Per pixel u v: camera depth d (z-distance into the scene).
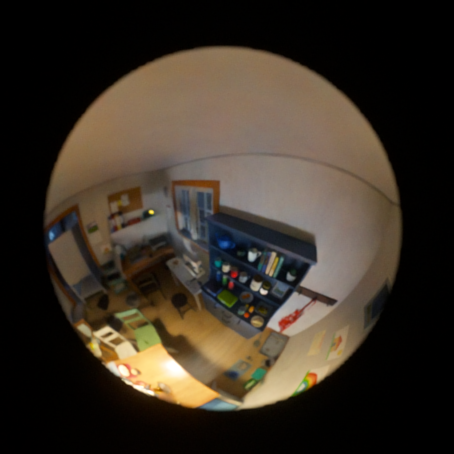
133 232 1.942
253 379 0.404
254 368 0.647
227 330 1.377
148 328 0.893
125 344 0.451
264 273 0.830
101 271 1.170
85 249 1.062
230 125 0.307
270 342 1.051
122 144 0.259
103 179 0.871
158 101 0.105
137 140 0.294
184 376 0.298
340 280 0.502
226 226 0.899
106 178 0.911
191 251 2.059
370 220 0.250
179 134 0.368
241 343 1.134
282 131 0.276
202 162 1.156
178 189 1.792
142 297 1.697
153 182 1.988
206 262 1.806
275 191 0.767
